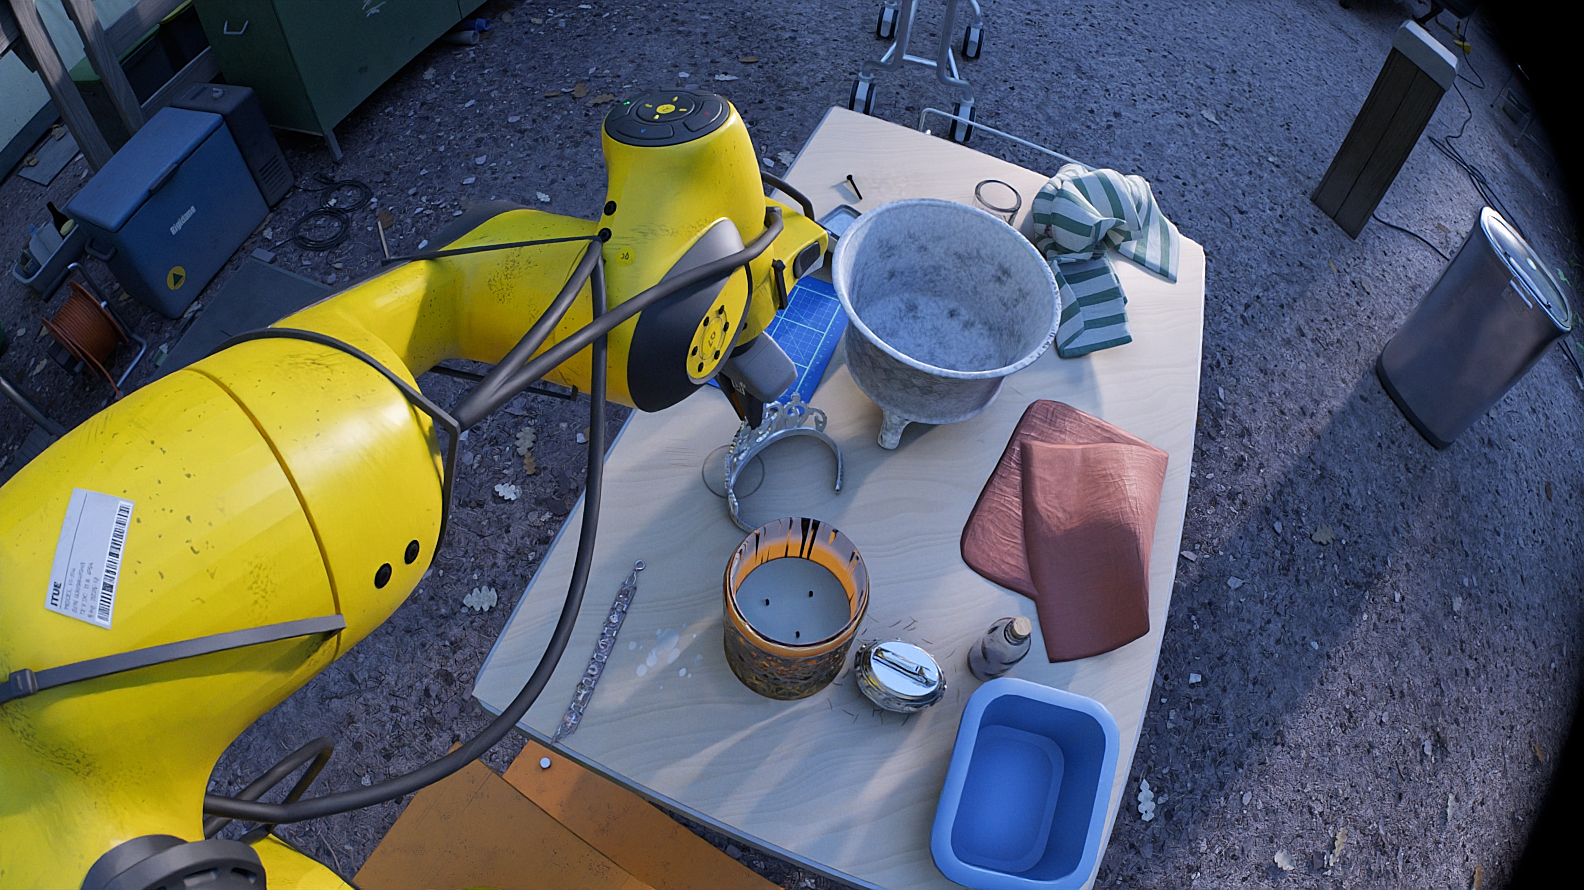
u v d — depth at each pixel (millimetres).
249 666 178
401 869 740
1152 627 673
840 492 745
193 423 177
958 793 543
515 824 773
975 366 772
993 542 717
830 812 603
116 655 138
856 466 759
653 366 395
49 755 129
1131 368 821
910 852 584
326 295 331
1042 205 862
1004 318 737
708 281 398
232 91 1678
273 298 1790
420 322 377
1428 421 1570
